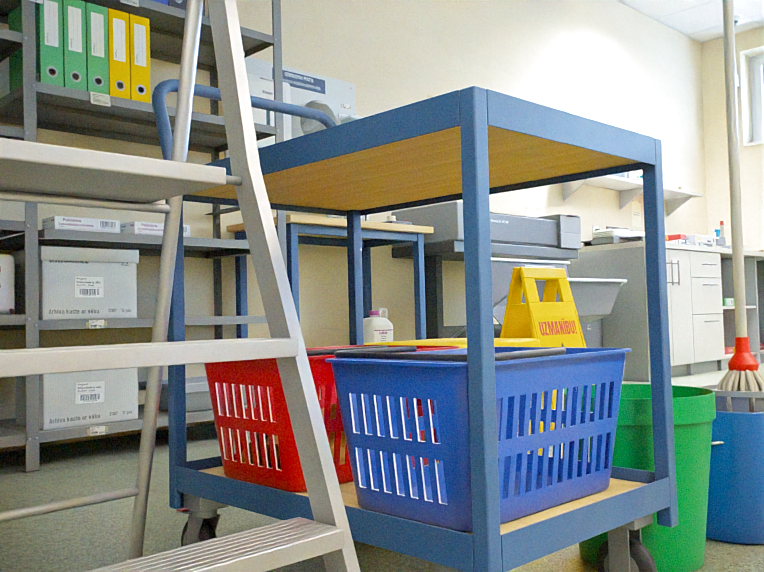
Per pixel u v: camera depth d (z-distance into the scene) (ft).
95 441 10.164
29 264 8.282
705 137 24.020
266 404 4.246
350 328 5.832
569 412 3.753
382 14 14.512
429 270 13.652
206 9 11.868
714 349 18.492
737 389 5.725
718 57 23.776
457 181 4.712
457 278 15.643
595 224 19.411
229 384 4.486
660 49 22.285
